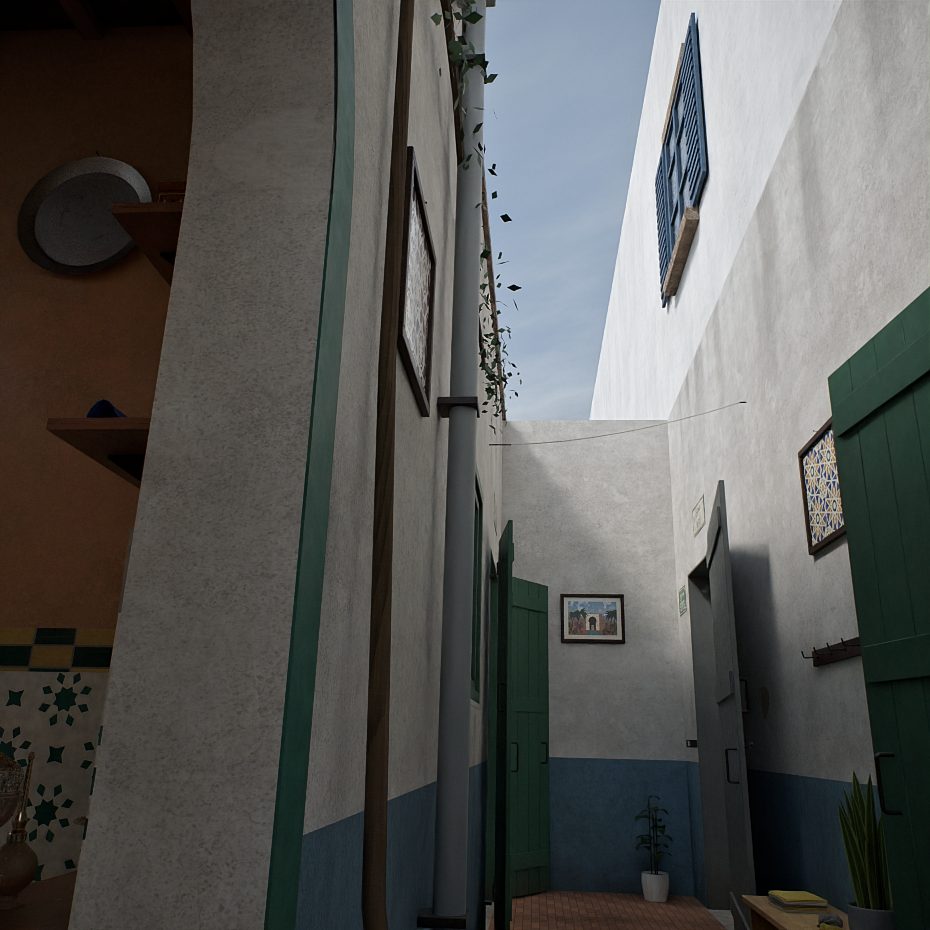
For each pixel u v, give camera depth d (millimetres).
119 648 951
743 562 4540
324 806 1094
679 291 6529
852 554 2468
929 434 2107
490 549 5228
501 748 4540
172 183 1443
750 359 4389
